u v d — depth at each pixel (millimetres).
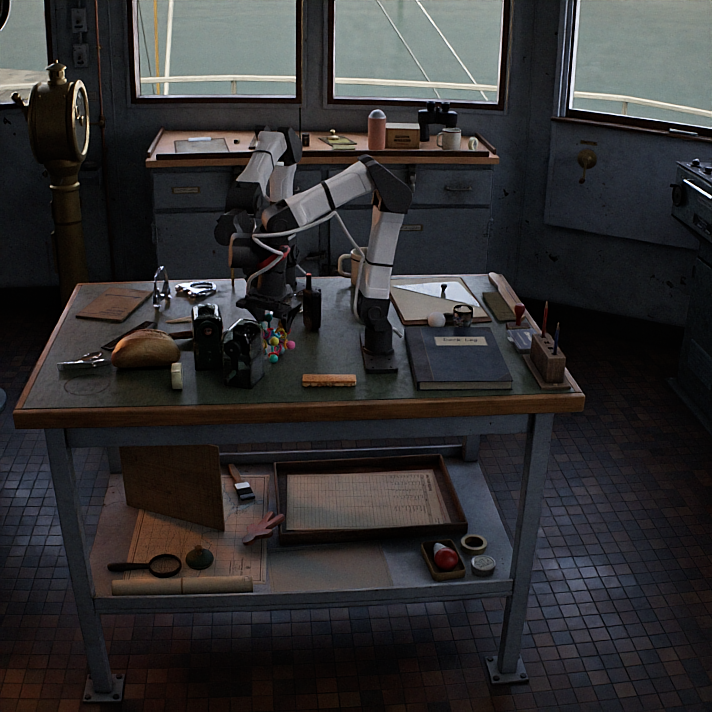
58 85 3436
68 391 1864
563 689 2254
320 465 2651
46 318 4394
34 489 3031
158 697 2198
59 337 2113
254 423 1843
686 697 2212
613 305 4294
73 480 1929
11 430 3390
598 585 2643
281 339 2127
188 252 3800
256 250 1855
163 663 2311
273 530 2386
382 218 1896
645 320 4245
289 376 1953
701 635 2429
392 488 2564
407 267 3937
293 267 2389
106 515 2418
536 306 4441
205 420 1827
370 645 2405
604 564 2736
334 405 1844
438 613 2530
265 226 1846
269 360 2023
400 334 2066
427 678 2294
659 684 2260
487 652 2384
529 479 2034
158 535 2346
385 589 2128
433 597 2156
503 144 4175
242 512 2456
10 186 4255
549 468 3244
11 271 4441
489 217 3878
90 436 1879
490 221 3886
